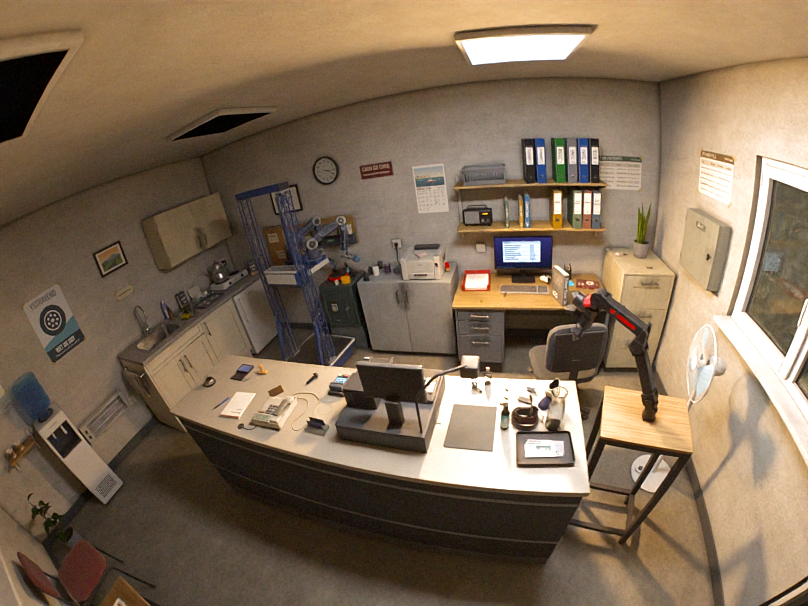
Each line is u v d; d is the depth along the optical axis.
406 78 1.954
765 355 1.018
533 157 2.279
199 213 3.241
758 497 0.839
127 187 2.556
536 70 1.875
